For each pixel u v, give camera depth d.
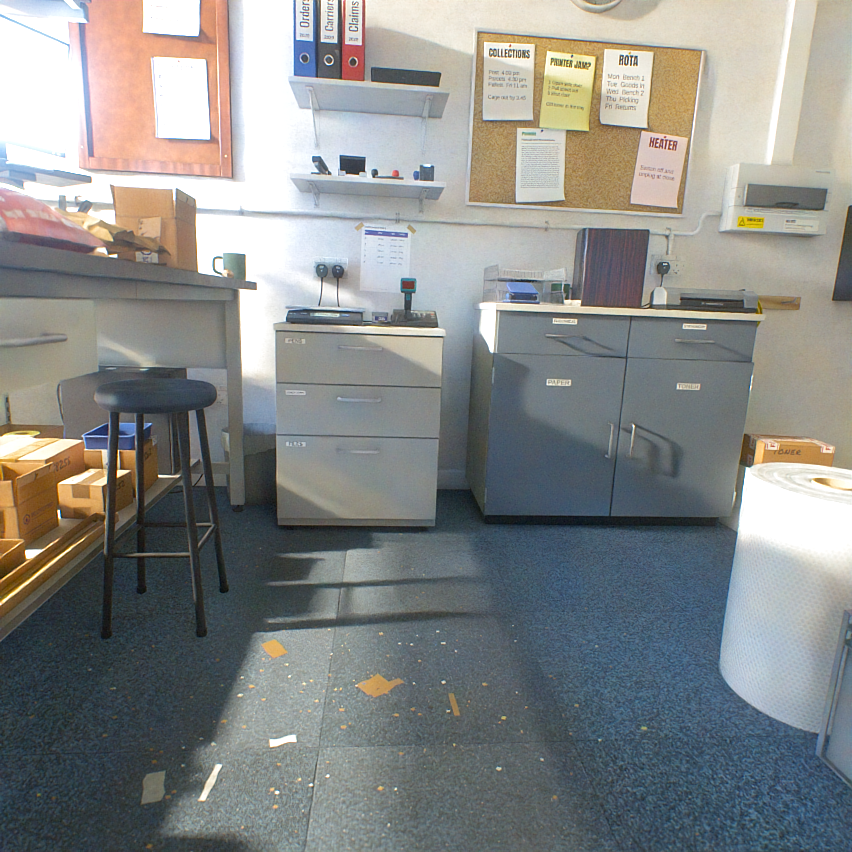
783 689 1.231
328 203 2.448
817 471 1.361
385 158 2.430
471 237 2.524
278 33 2.304
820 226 2.540
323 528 2.199
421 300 2.561
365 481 2.107
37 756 1.071
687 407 2.214
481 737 1.165
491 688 1.316
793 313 2.712
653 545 2.170
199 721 1.176
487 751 1.129
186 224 1.397
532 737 1.171
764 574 1.246
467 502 2.559
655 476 2.261
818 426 2.840
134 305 2.163
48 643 1.414
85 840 0.911
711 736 1.194
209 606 1.613
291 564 1.889
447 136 2.432
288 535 2.120
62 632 1.461
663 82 2.447
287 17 2.295
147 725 1.159
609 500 2.266
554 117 2.439
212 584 1.737
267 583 1.757
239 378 2.222
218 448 2.621
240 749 1.108
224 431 2.451
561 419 2.183
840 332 2.750
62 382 1.946
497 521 2.310
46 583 1.257
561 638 1.528
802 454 2.216
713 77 2.471
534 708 1.256
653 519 2.364
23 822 0.937
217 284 1.668
